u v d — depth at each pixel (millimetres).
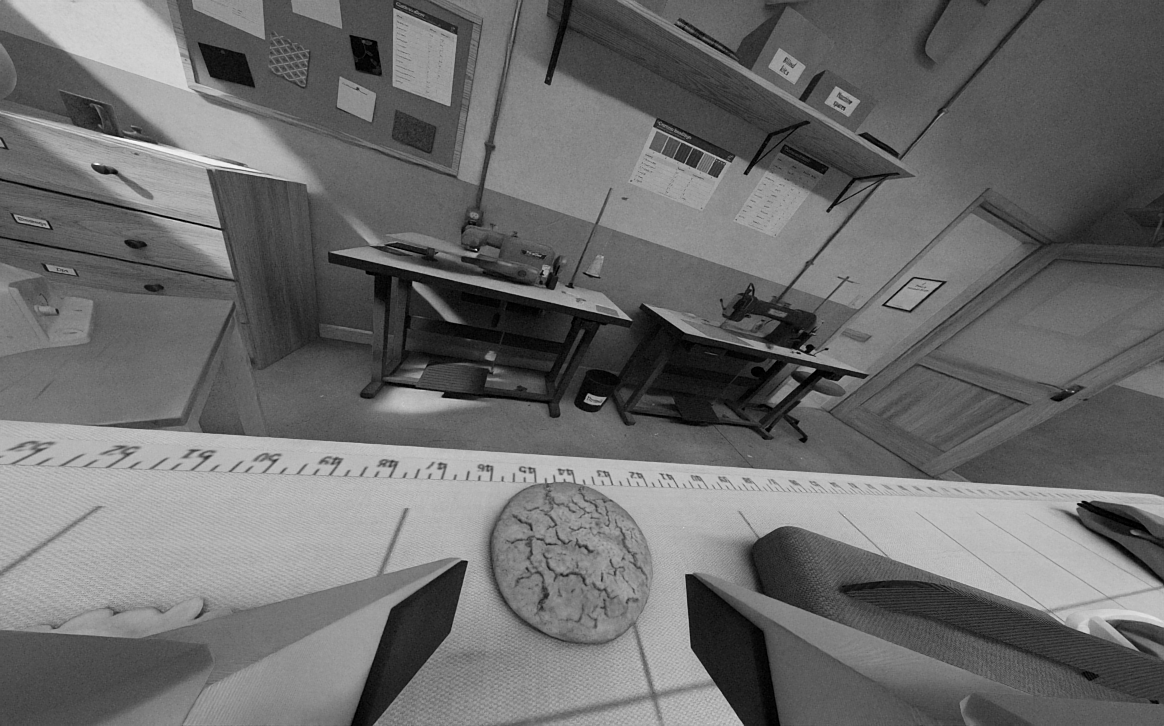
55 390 295
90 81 989
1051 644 118
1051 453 1871
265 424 724
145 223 898
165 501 121
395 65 1057
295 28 975
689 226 1579
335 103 1096
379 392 1360
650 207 1491
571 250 1567
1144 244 1777
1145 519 313
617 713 101
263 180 1024
